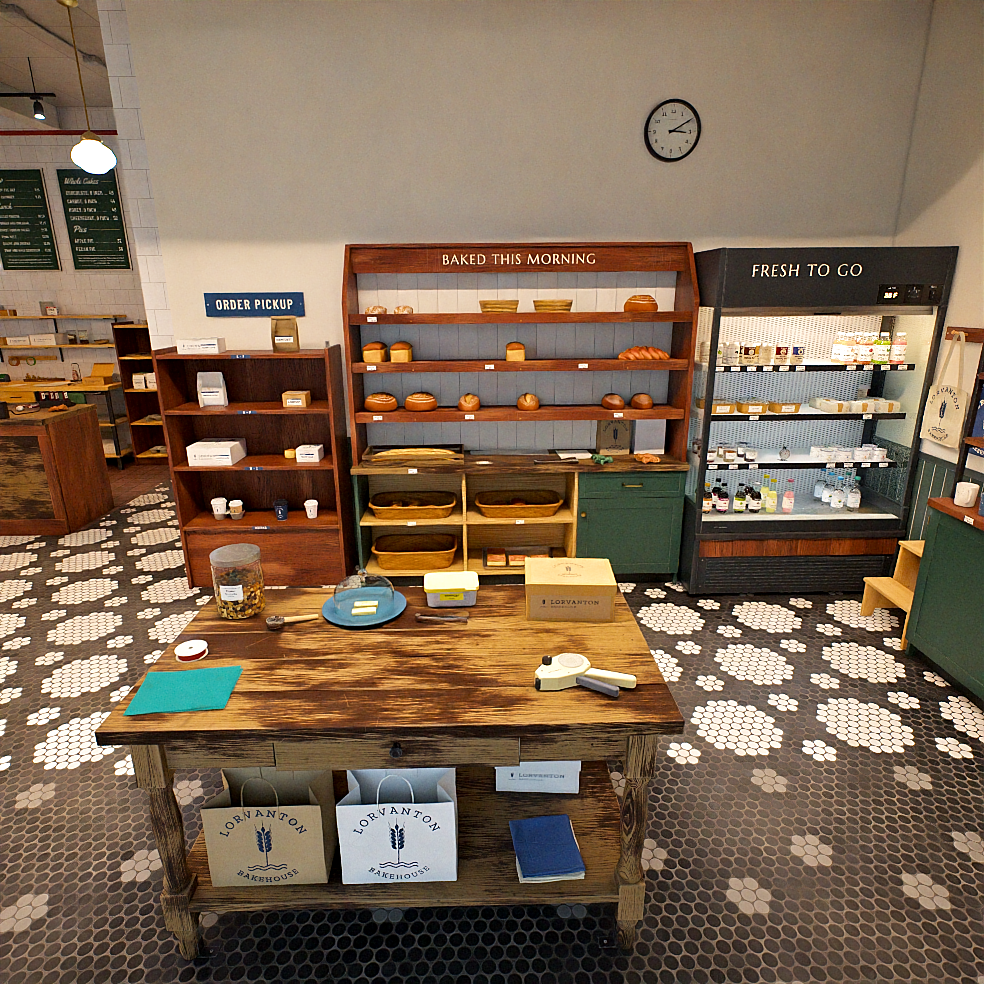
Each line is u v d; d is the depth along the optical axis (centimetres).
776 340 392.6
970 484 291.0
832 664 317.7
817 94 361.9
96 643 342.5
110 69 351.6
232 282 385.4
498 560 407.6
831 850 211.9
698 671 312.7
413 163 368.2
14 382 695.7
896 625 354.3
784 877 202.2
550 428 414.3
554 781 207.2
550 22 349.1
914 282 336.2
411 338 395.9
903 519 374.2
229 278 384.7
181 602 387.7
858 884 199.6
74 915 191.7
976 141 321.3
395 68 354.1
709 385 350.1
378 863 175.3
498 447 417.4
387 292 387.7
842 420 408.2
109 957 179.4
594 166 370.5
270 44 349.6
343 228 377.7
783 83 359.9
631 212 378.2
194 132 361.4
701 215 379.4
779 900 194.6
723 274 333.1
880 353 361.0
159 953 180.4
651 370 404.6
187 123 360.0
